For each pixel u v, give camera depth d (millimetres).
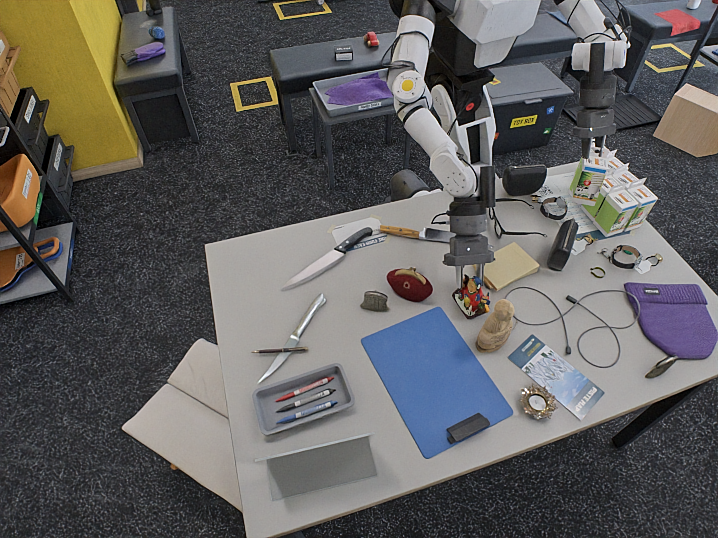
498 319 1028
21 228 1861
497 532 1496
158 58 2584
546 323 1147
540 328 1142
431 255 1297
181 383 1412
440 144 1082
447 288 1223
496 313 1010
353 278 1247
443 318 1160
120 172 2709
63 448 1677
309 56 2560
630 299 1174
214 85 3332
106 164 2650
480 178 1055
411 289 1159
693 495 1547
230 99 3204
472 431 958
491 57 1320
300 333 1130
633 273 1249
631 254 1291
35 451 1668
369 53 2573
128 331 2006
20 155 1900
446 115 1503
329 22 4001
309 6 4239
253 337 1134
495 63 1366
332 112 2242
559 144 2842
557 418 995
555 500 1555
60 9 2012
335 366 1051
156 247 2322
